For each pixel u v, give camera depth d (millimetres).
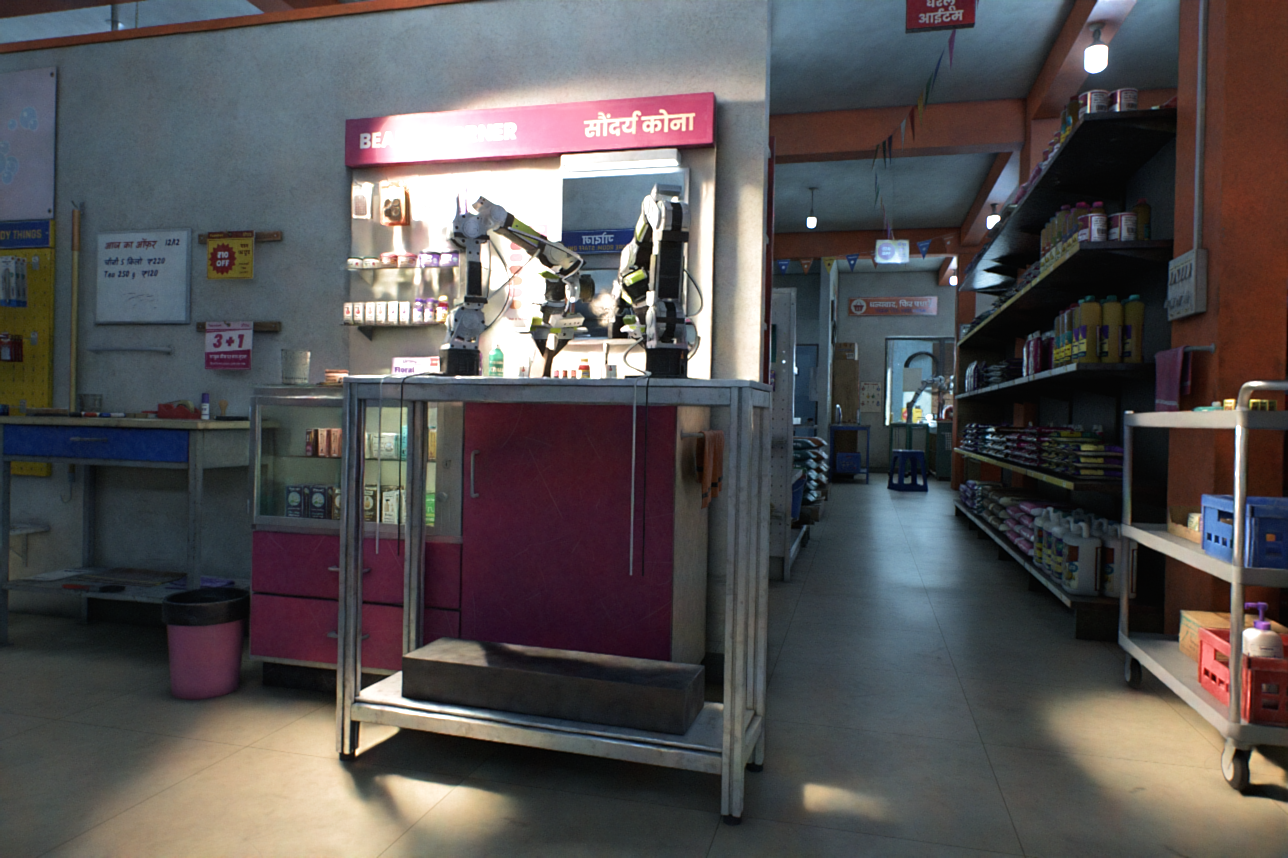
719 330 2687
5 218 3403
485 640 2324
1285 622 3178
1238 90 2805
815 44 5559
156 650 2925
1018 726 2373
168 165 3220
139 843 1634
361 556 2059
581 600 2254
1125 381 4115
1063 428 4313
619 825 1748
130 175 3264
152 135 3238
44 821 1712
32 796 1819
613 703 1898
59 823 1705
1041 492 5968
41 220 3343
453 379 1949
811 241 11083
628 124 2686
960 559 5264
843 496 9472
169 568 3218
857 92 6355
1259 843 1732
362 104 3009
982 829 1765
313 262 3060
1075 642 3307
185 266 3185
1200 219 2973
